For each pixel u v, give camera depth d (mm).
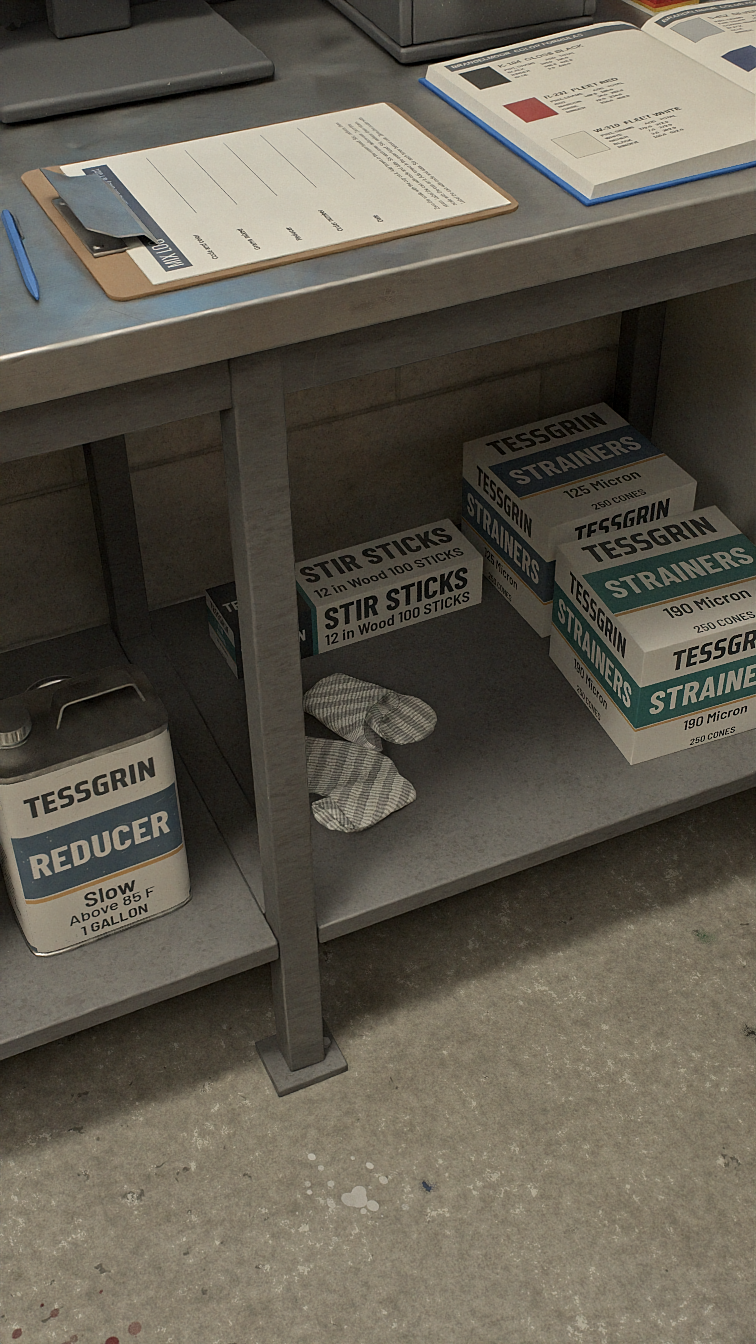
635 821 1686
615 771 1728
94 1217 1586
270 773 1410
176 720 1801
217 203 1193
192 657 1884
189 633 1918
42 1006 1502
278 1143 1645
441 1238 1563
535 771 1730
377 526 2071
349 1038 1742
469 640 1901
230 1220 1581
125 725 1437
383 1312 1507
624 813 1681
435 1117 1665
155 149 1269
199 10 1465
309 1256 1551
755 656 1701
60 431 1124
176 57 1377
